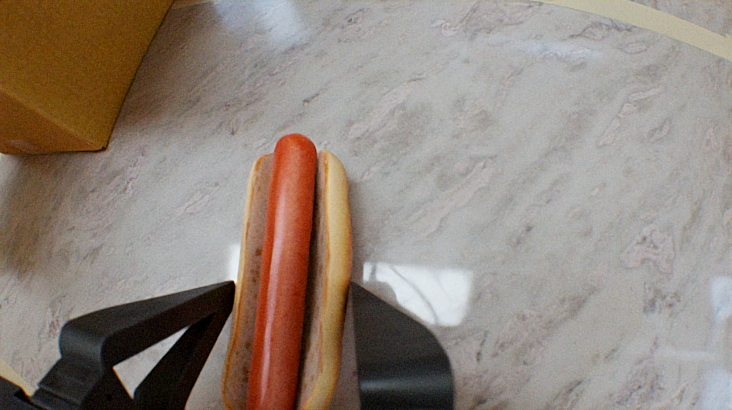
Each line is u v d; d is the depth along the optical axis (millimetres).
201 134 194
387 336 79
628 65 169
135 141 202
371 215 164
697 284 125
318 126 183
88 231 188
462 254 153
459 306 146
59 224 195
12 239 202
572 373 127
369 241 160
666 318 125
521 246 149
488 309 143
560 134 162
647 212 142
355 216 165
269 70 200
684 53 166
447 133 171
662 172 147
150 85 217
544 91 171
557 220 150
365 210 165
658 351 120
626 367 122
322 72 193
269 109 191
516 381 131
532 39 182
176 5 245
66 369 62
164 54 225
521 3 193
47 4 128
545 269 144
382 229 161
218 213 176
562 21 185
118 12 189
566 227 148
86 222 190
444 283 150
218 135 191
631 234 141
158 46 230
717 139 144
